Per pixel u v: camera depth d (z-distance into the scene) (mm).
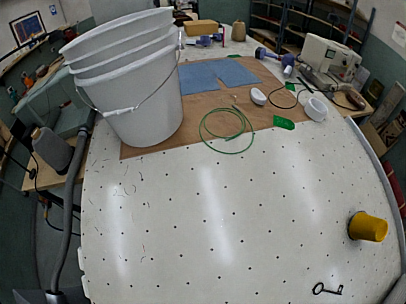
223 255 302
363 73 1003
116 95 288
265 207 360
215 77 684
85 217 350
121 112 317
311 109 503
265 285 247
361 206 308
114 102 303
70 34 1642
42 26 935
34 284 432
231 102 579
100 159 463
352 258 224
